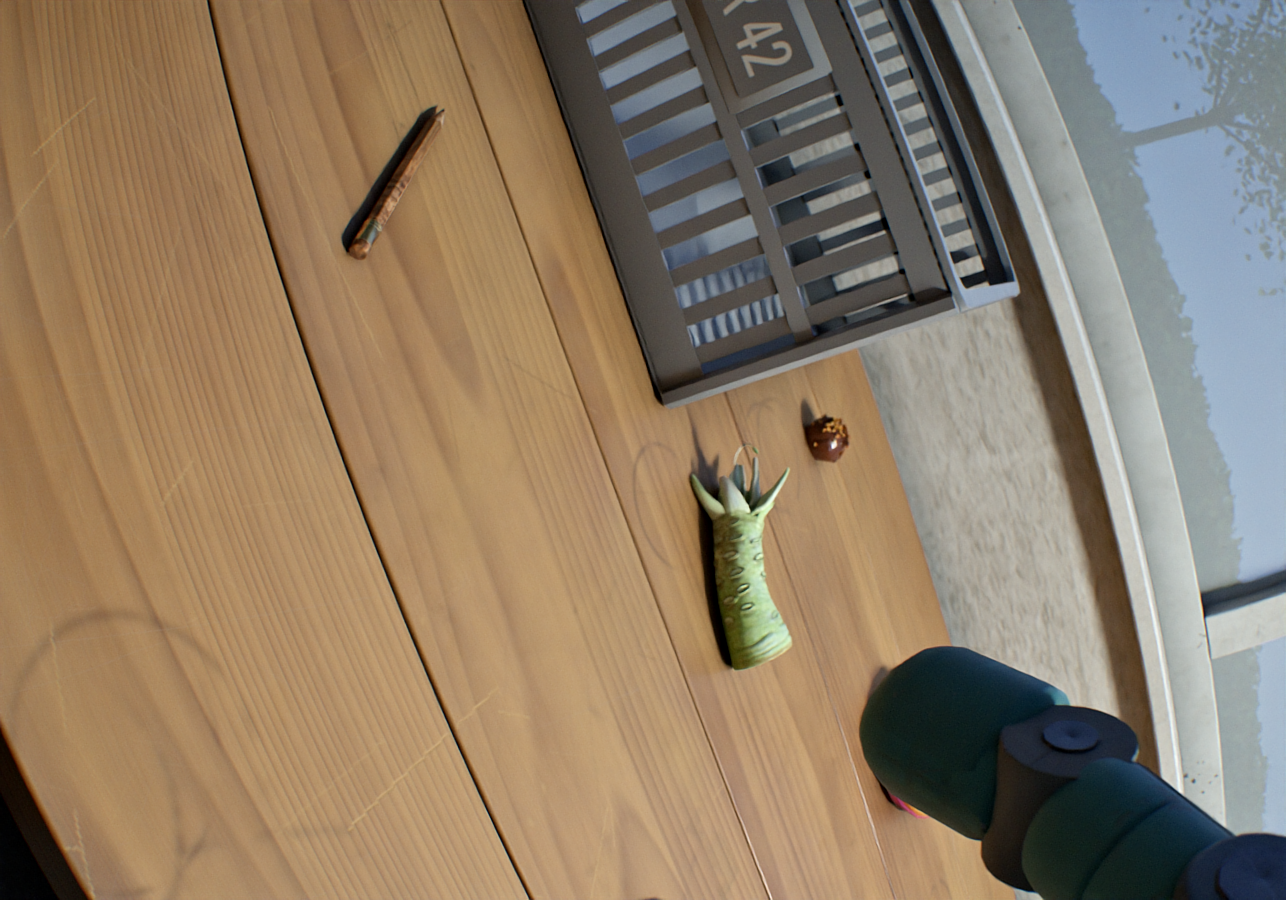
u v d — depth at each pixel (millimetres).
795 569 629
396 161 392
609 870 384
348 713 297
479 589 368
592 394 476
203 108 304
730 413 607
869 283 761
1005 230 825
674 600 489
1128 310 836
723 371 510
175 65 295
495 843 334
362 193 369
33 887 773
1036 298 827
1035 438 855
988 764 120
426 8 439
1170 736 819
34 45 238
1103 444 800
